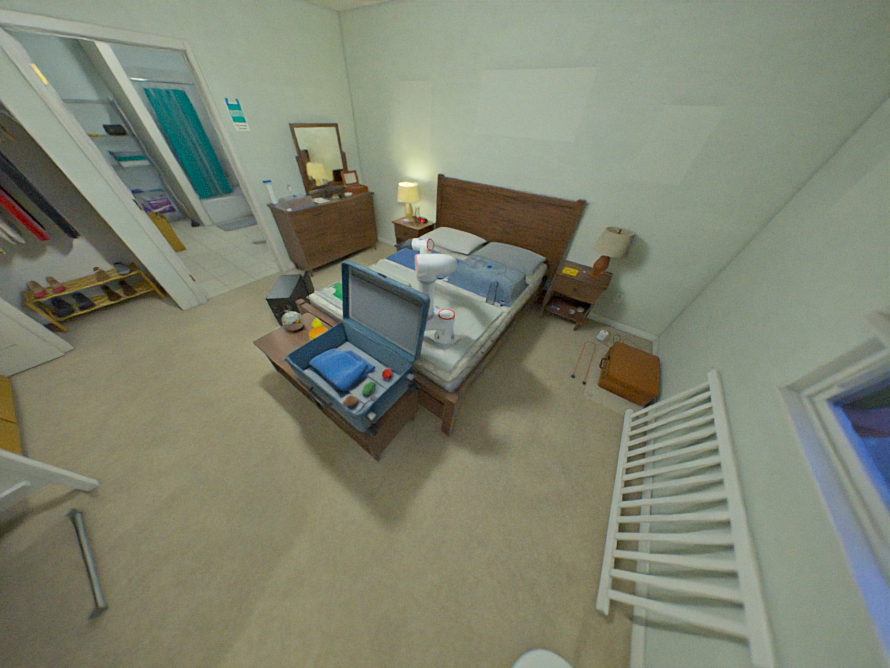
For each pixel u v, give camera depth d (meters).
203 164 4.161
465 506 1.441
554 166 2.268
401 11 2.311
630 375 1.997
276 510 1.394
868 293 0.911
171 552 1.249
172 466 1.540
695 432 1.300
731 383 1.310
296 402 1.902
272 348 1.686
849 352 0.878
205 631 1.068
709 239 1.940
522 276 2.213
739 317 1.514
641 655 1.017
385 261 2.581
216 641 1.049
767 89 1.465
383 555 1.270
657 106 1.737
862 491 0.722
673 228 2.027
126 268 2.538
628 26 1.629
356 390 1.446
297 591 1.165
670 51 1.588
